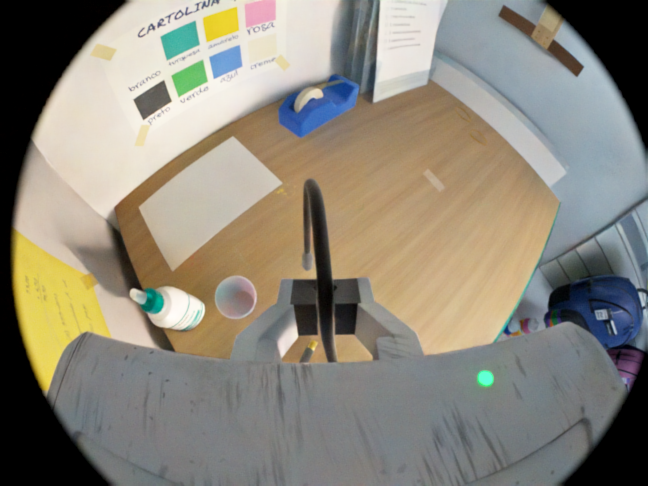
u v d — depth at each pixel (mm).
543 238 414
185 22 193
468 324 334
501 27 372
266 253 341
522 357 56
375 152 427
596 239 493
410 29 365
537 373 50
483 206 416
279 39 330
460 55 549
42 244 122
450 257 370
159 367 53
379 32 336
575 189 505
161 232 331
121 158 292
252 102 423
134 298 171
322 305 101
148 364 53
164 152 361
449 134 478
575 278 626
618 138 279
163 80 251
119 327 220
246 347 71
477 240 387
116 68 170
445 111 511
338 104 426
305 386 54
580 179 472
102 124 218
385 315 85
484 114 519
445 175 429
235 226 350
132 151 302
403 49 403
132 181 344
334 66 477
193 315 269
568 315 523
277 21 292
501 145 500
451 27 490
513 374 52
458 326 332
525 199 444
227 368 57
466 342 324
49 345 84
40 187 133
